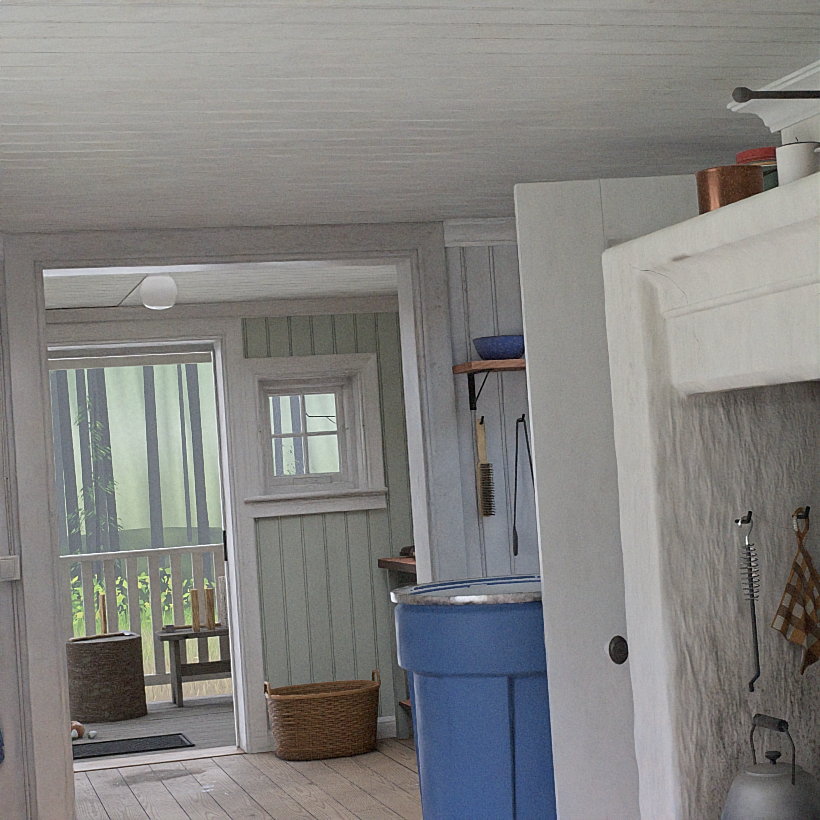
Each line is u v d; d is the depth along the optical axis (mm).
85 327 7632
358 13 2522
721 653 3063
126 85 2881
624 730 3548
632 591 3145
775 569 3103
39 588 4430
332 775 7048
